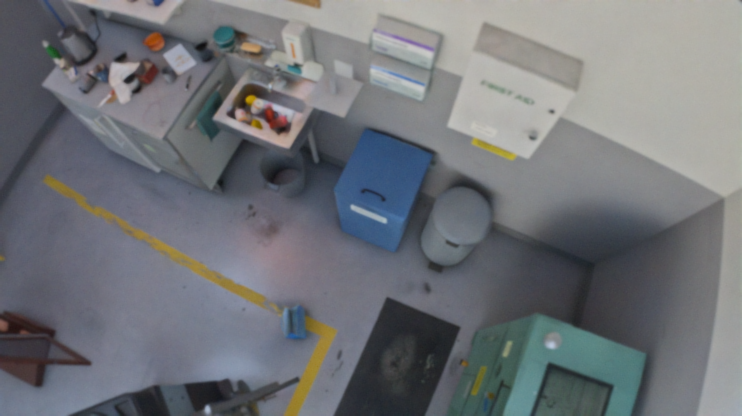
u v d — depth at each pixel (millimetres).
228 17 1800
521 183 2056
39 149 2886
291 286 2527
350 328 2437
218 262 2574
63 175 2796
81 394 2204
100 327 2381
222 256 2589
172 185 2772
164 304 2459
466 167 2157
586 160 1654
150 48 2059
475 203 2152
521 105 1337
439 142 2056
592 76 1253
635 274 1932
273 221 2684
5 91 2390
